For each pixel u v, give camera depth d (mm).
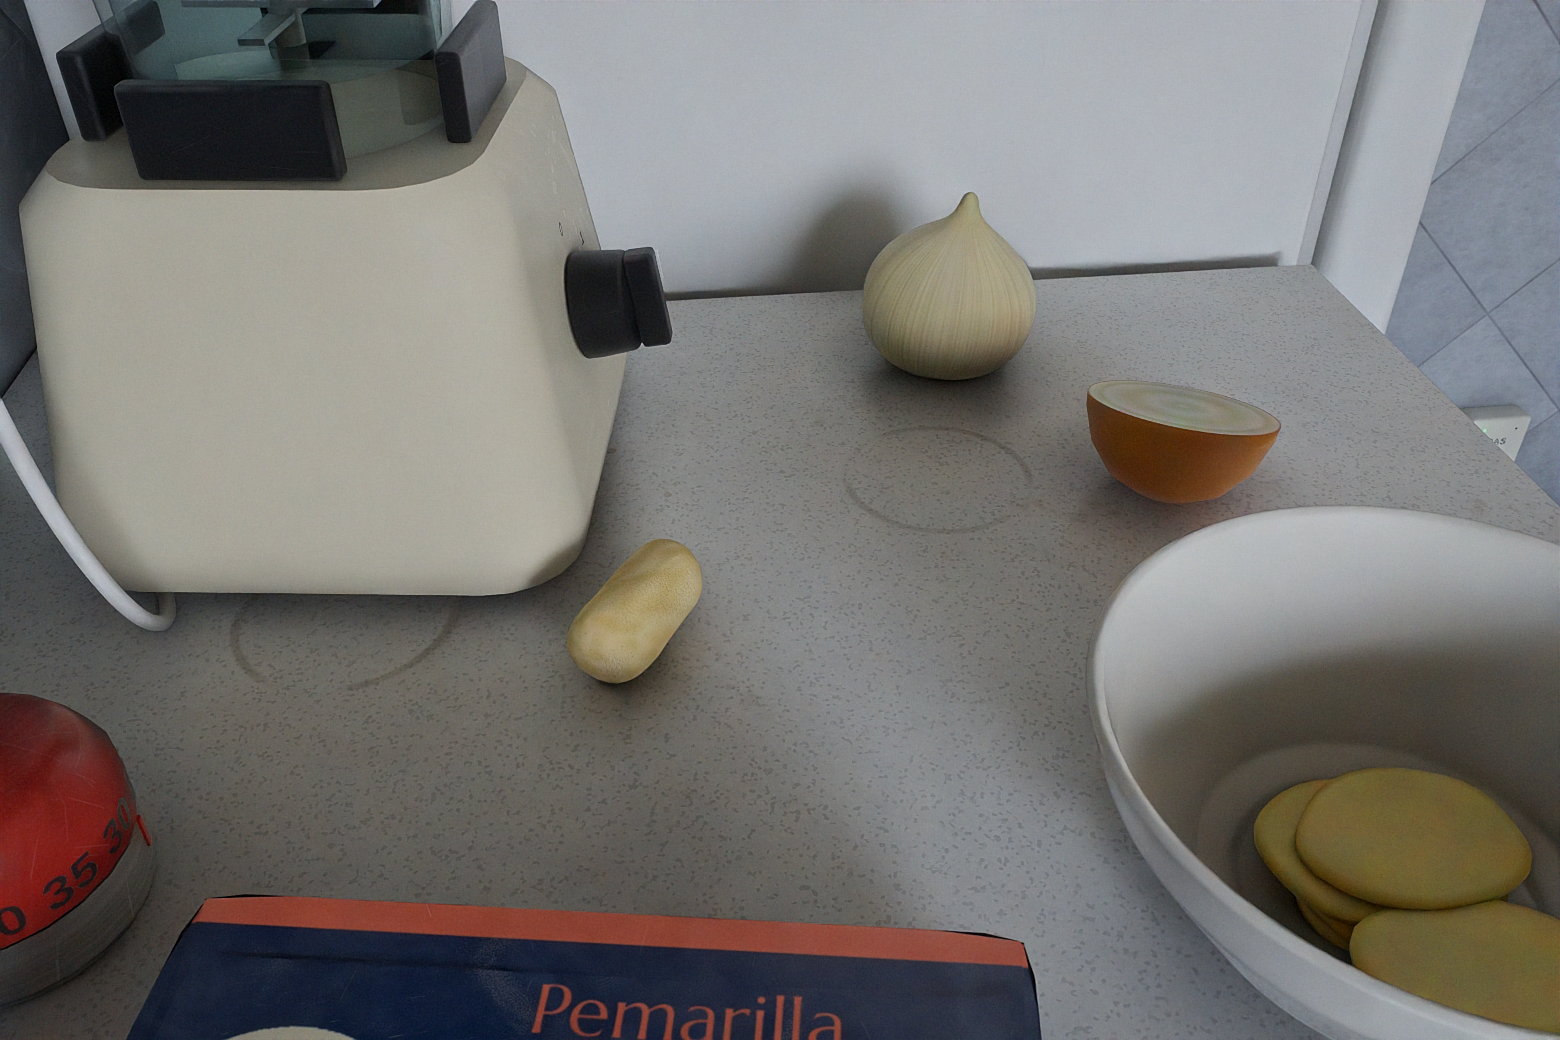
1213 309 616
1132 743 330
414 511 417
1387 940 303
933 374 547
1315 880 326
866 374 568
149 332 391
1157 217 654
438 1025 271
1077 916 341
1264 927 255
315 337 390
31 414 545
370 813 371
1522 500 490
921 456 516
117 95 366
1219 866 342
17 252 583
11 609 444
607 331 454
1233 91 619
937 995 276
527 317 408
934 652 424
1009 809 371
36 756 317
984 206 639
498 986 278
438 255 381
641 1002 275
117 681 415
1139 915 342
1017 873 353
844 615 439
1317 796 343
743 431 532
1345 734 374
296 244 377
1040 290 633
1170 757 347
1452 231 1449
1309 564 370
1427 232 1446
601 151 601
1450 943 302
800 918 341
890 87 599
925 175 626
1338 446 521
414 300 384
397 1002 275
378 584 433
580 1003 275
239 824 368
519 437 413
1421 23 610
